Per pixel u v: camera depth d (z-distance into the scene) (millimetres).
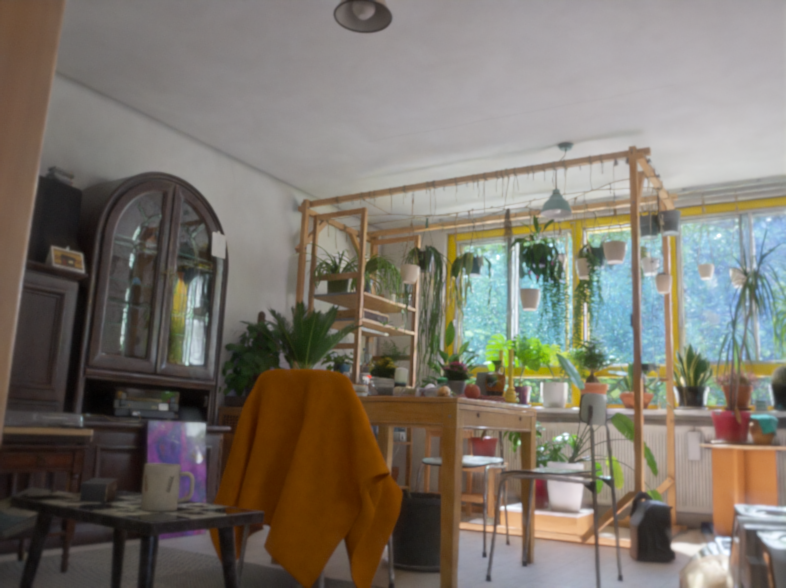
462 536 4132
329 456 2402
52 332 3269
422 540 3081
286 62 3654
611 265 5035
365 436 2356
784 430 4574
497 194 5564
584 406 2886
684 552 3809
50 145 3788
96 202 3656
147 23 3328
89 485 1750
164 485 1638
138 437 3583
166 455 3656
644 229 4628
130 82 3932
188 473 1680
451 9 3127
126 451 3523
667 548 3476
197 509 1716
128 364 3654
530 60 3530
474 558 3427
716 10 3026
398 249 6583
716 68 3508
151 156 4387
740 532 632
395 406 2901
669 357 4874
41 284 3226
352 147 4748
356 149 4780
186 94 4058
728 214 5187
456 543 2679
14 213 95
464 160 4892
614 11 3079
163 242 3903
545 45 3385
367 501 2365
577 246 5734
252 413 2587
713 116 4037
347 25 2454
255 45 3497
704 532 4625
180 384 3954
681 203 5317
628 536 4369
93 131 4030
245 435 2545
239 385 4645
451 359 5401
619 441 5112
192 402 4261
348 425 2409
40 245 3353
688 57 3421
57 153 3823
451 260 6325
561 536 4080
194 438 3843
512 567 3231
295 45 3484
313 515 2308
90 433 2752
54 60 102
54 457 2637
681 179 5052
